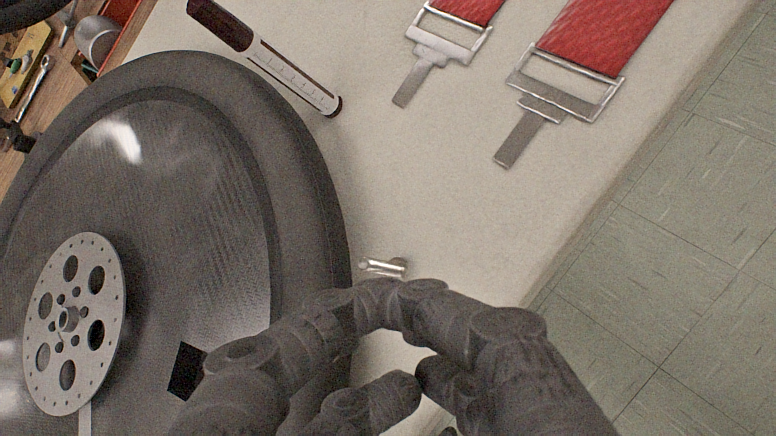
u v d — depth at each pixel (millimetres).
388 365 243
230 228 282
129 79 372
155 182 332
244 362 94
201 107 323
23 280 403
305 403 218
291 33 342
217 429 72
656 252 811
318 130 306
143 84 367
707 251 774
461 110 254
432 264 242
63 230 385
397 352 242
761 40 801
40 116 826
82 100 403
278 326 112
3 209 439
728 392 720
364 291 131
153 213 324
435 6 273
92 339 332
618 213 856
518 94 239
